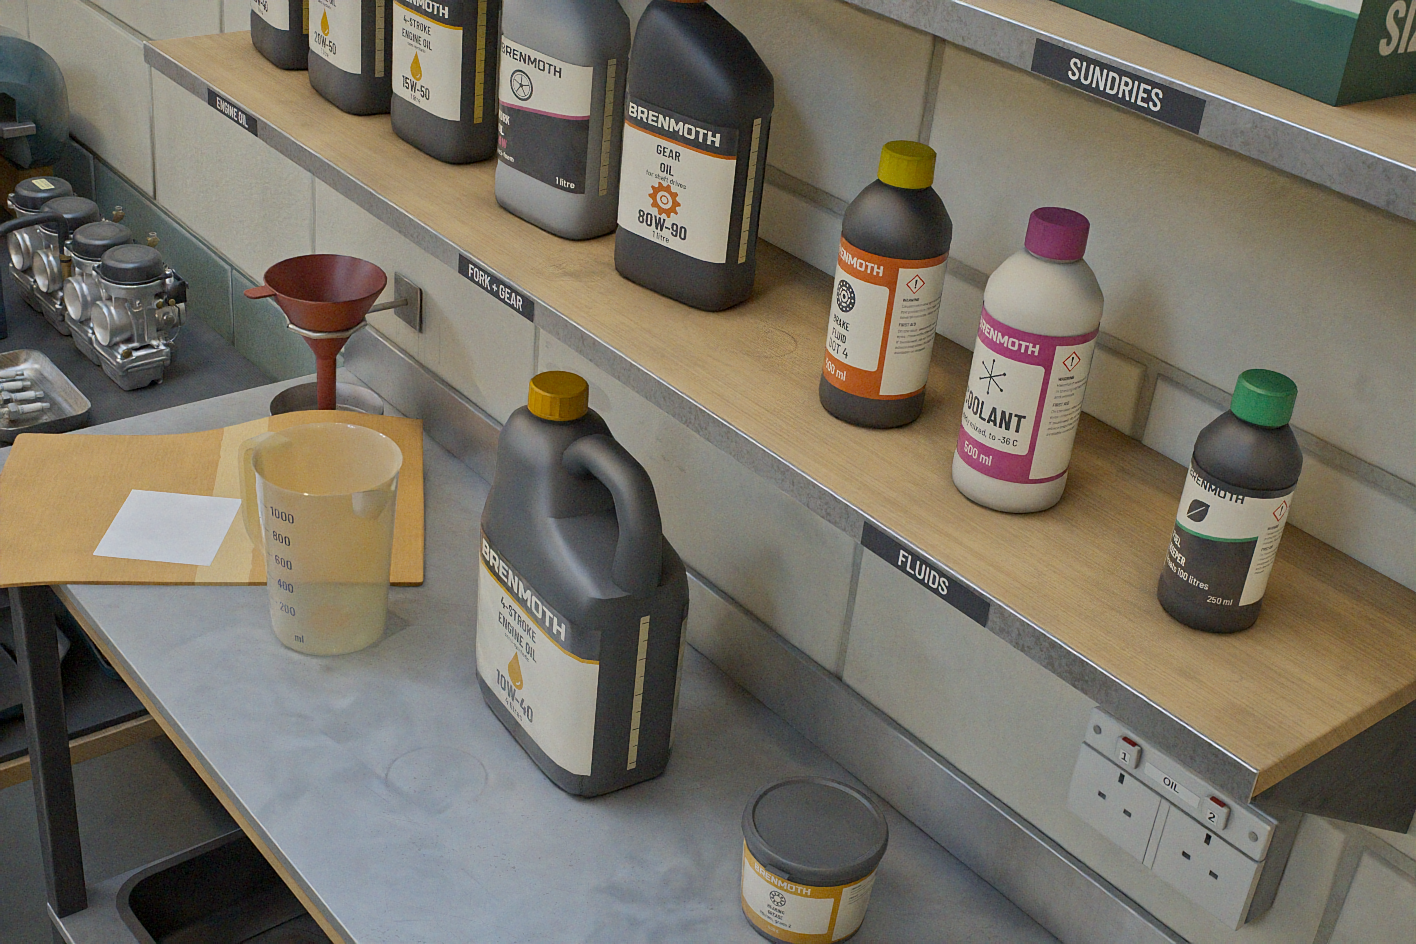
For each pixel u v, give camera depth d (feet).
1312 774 2.952
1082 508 3.441
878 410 3.619
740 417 3.644
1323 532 3.431
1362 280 3.231
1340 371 3.315
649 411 5.145
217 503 5.618
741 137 3.881
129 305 6.695
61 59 8.250
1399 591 3.275
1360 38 2.480
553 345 5.463
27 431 6.394
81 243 6.790
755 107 3.868
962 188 3.959
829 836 4.109
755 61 3.883
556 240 4.385
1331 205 3.243
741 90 3.825
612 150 4.321
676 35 3.857
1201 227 3.482
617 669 4.362
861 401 3.616
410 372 6.158
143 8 7.346
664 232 4.060
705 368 3.830
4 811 8.561
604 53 4.161
